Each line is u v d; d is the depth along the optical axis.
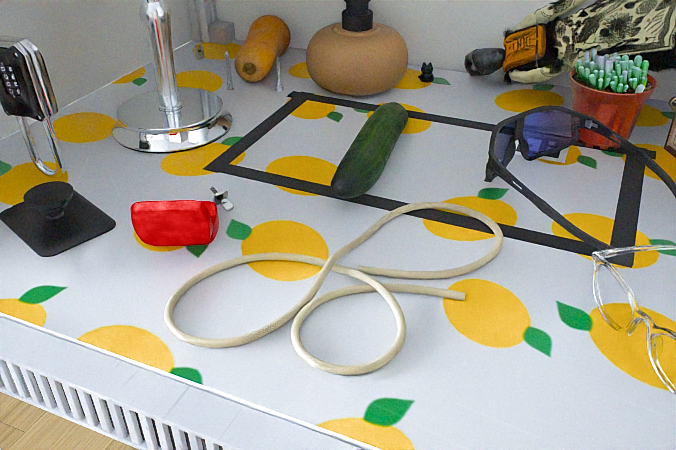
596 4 0.726
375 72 0.768
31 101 0.577
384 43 0.772
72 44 0.774
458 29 0.840
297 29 0.935
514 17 0.804
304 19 0.923
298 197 0.607
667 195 0.604
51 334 0.464
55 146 0.612
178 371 0.428
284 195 0.610
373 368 0.423
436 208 0.587
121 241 0.551
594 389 0.412
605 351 0.439
